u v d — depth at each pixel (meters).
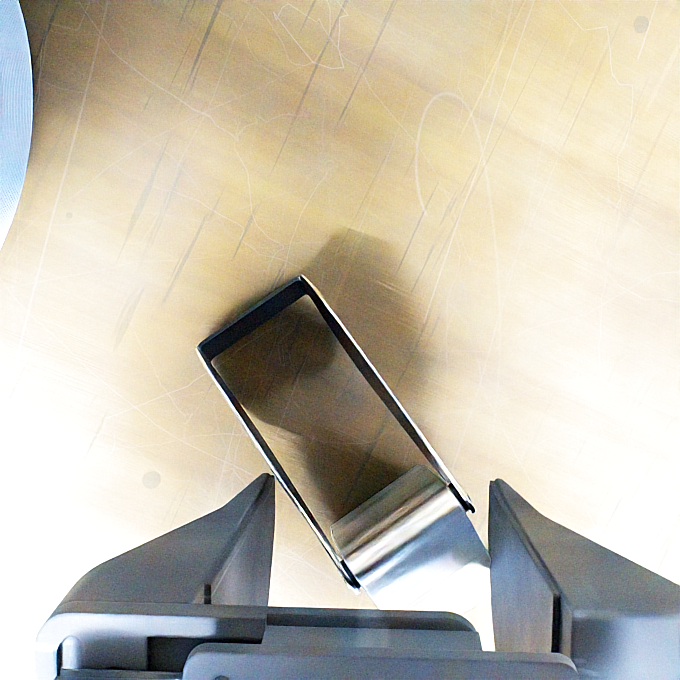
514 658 0.153
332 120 0.250
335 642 0.161
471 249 0.264
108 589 0.175
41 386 0.249
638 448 0.286
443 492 0.223
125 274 0.248
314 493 0.269
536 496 0.283
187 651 0.168
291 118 0.248
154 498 0.261
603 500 0.288
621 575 0.185
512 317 0.271
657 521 0.293
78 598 0.172
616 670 0.171
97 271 0.246
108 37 0.236
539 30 0.256
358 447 0.269
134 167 0.243
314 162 0.251
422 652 0.155
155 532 0.263
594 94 0.262
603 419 0.282
